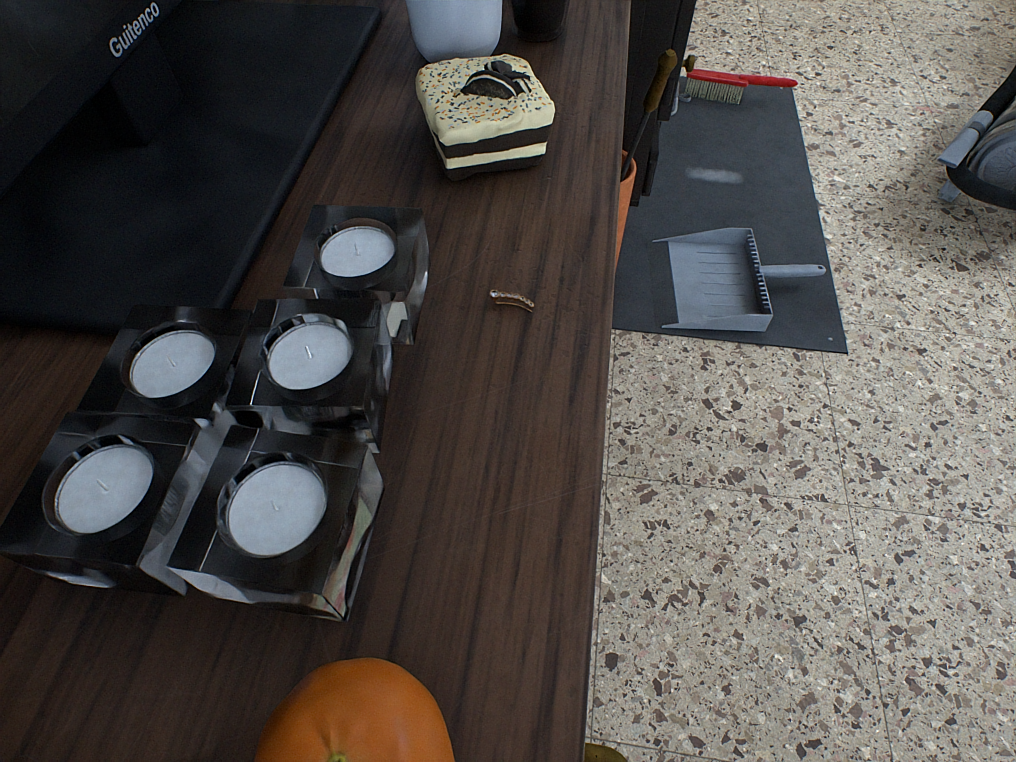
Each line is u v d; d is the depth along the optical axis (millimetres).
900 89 1695
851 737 838
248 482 247
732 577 964
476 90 383
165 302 335
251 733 228
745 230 1330
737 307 1261
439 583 257
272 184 389
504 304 342
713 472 1065
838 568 966
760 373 1177
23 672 242
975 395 1136
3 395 318
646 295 1291
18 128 309
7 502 284
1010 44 1811
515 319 336
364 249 320
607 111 443
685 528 1011
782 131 1595
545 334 330
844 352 1195
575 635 244
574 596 253
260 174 395
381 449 294
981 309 1249
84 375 324
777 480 1053
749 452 1085
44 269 353
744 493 1042
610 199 389
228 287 342
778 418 1121
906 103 1657
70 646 247
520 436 295
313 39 491
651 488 1052
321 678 196
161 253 357
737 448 1090
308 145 416
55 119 330
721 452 1086
